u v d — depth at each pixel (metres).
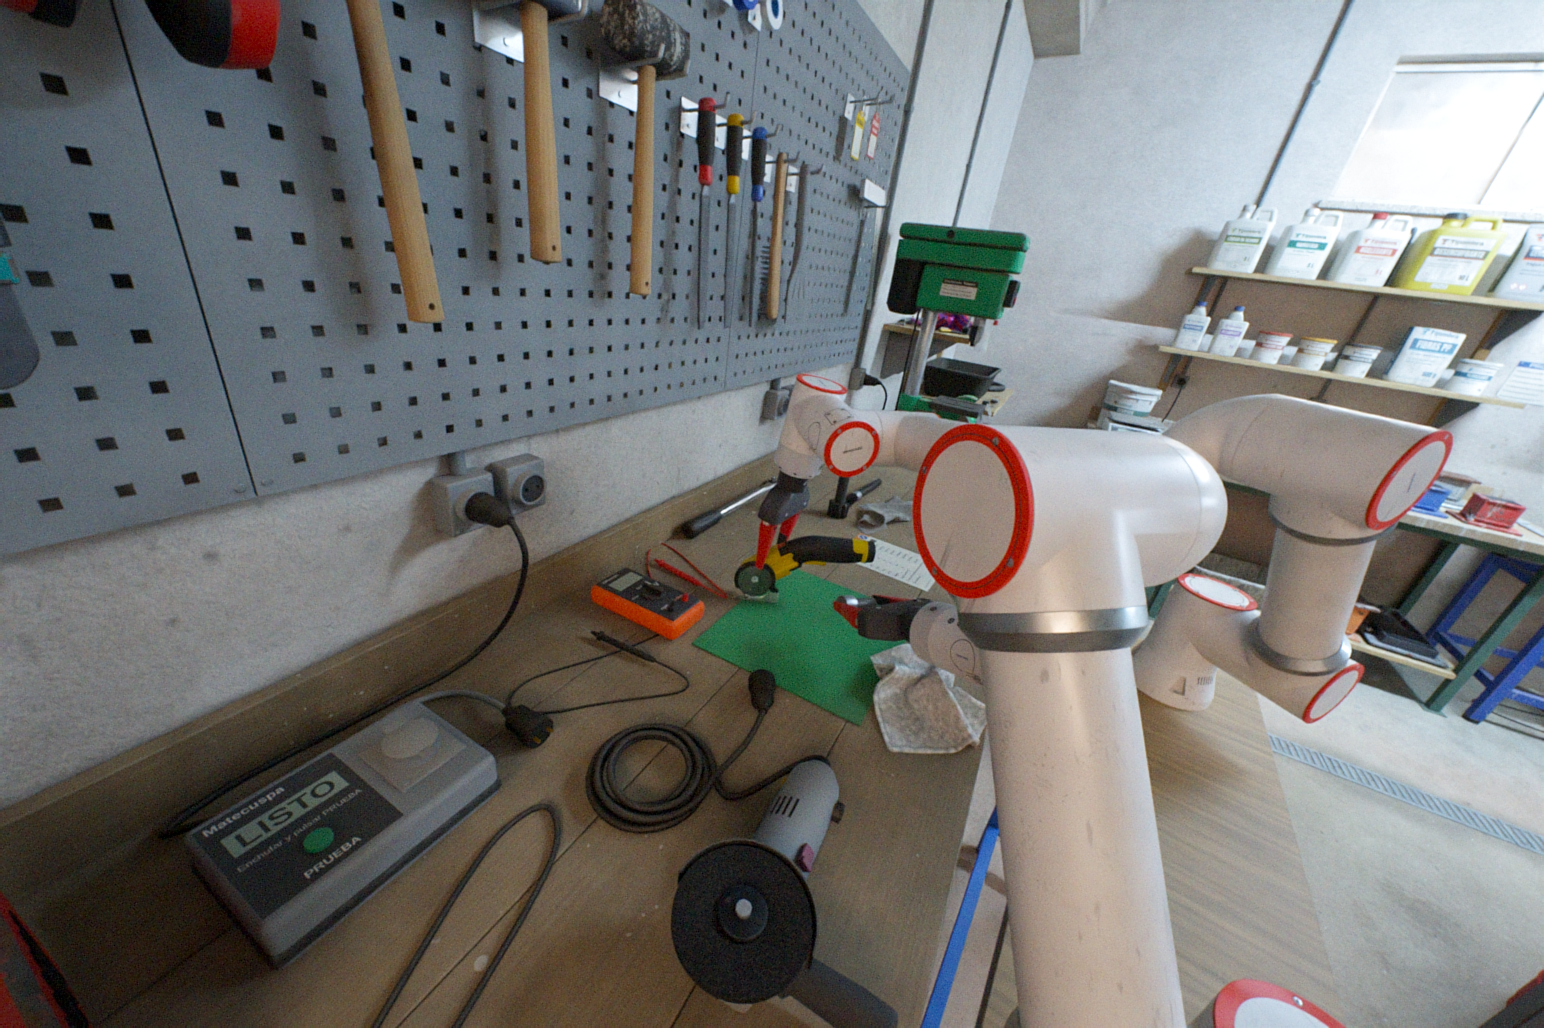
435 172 0.546
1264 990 0.391
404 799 0.508
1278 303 2.783
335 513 0.607
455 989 0.436
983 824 1.668
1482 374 2.395
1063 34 2.661
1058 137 2.996
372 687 0.668
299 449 0.518
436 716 0.598
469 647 0.780
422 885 0.501
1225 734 0.949
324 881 0.439
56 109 0.346
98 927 0.443
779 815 0.544
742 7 0.794
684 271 0.922
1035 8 2.461
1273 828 0.782
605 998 0.443
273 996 0.419
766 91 0.963
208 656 0.546
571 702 0.720
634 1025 0.430
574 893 0.511
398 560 0.688
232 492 0.484
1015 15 2.370
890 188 1.735
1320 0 2.413
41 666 0.448
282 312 0.476
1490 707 2.408
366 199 0.503
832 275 1.445
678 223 0.873
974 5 1.884
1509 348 2.466
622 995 0.447
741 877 0.468
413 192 0.484
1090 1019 0.306
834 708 0.767
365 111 0.482
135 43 0.365
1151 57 2.724
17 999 0.284
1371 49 2.388
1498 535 2.178
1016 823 0.343
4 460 0.371
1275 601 0.779
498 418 0.697
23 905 0.450
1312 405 0.652
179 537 0.498
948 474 0.379
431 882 0.504
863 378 1.942
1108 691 0.324
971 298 1.716
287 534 0.573
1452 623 2.759
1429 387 2.563
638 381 0.907
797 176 1.141
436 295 0.528
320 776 0.517
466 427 0.662
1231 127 2.667
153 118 0.381
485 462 0.754
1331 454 0.609
